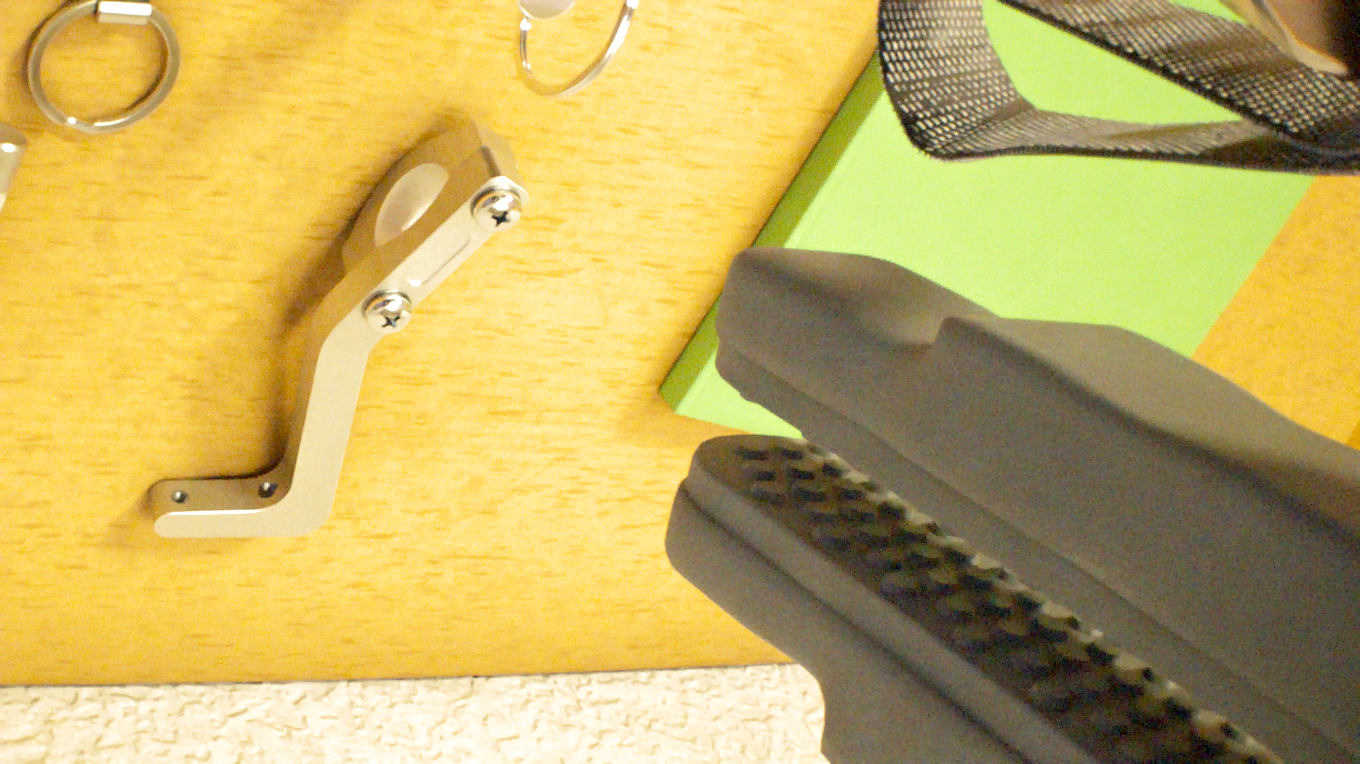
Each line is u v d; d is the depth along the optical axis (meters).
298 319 0.378
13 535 0.389
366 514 0.424
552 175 0.376
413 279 0.350
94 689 0.435
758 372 0.134
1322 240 0.491
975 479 0.112
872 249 0.410
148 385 0.375
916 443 0.117
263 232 0.359
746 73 0.374
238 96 0.335
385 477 0.418
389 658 0.463
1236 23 0.142
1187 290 0.465
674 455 0.449
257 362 0.382
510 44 0.349
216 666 0.442
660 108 0.373
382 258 0.351
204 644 0.435
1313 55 0.101
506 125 0.362
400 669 0.467
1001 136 0.176
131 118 0.326
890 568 0.127
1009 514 0.109
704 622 0.501
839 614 0.126
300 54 0.334
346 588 0.439
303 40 0.332
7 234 0.337
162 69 0.325
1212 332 0.500
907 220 0.407
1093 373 0.107
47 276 0.347
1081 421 0.104
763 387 0.133
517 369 0.410
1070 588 0.105
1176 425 0.101
